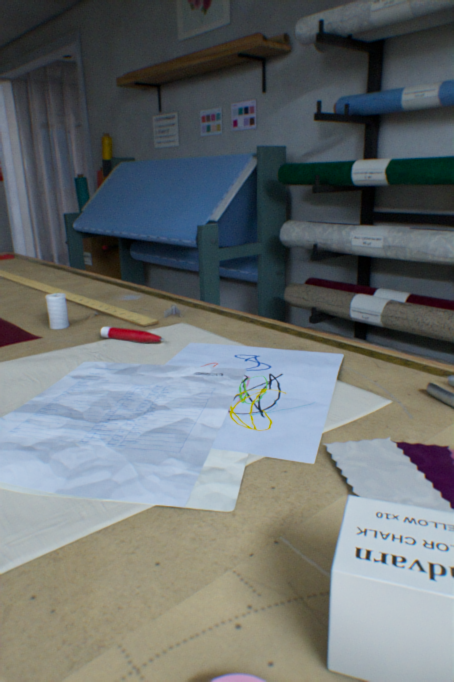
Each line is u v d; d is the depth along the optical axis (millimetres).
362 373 616
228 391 569
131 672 253
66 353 711
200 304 962
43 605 294
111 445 462
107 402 550
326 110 2582
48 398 561
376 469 409
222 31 2995
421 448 441
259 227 2723
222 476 411
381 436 469
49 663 258
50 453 446
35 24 4610
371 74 2300
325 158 2649
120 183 3470
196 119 3333
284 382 589
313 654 259
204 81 3199
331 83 2527
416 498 372
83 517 367
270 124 2875
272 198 2710
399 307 2102
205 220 2588
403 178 1963
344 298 2295
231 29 2939
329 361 646
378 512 269
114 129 4095
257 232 2742
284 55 2702
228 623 279
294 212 2883
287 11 2628
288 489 395
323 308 2379
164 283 4036
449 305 2125
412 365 635
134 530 354
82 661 259
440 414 508
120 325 842
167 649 264
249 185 2870
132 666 256
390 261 2496
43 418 511
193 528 354
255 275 2895
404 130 2300
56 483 406
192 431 482
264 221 2708
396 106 2130
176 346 729
